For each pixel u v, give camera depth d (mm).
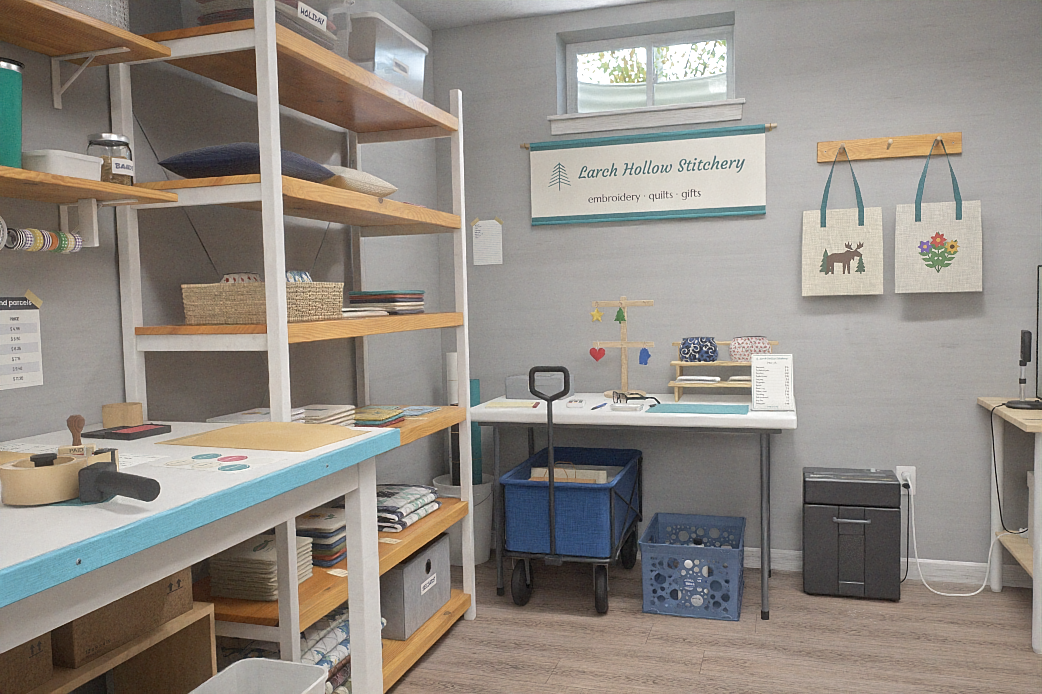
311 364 2848
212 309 2038
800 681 2508
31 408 1788
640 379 3651
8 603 874
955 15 3195
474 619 3050
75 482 1173
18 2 1506
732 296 3511
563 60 3797
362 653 1727
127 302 2005
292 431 1637
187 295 2052
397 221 2908
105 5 1704
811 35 3354
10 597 876
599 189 3630
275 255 1873
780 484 3501
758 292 3478
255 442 1576
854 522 3094
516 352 3816
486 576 3516
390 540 2541
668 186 3540
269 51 1850
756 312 3486
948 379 3283
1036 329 3180
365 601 1722
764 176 3421
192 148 2279
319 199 2054
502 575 3287
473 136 3812
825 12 3333
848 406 3400
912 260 3215
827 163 3366
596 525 3003
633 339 3649
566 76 3848
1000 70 3162
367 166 3238
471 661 2699
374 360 3287
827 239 3331
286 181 1918
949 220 3173
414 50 2750
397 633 2630
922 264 3205
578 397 3523
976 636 2800
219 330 1932
